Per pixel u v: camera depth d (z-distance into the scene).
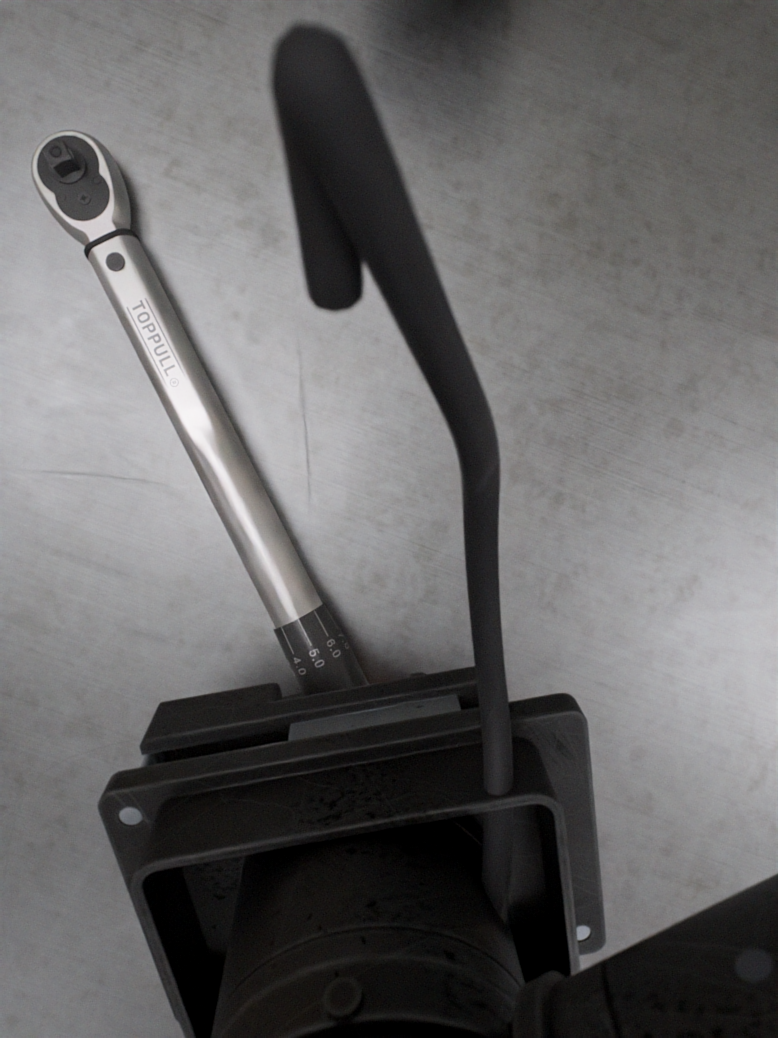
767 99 0.228
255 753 0.149
